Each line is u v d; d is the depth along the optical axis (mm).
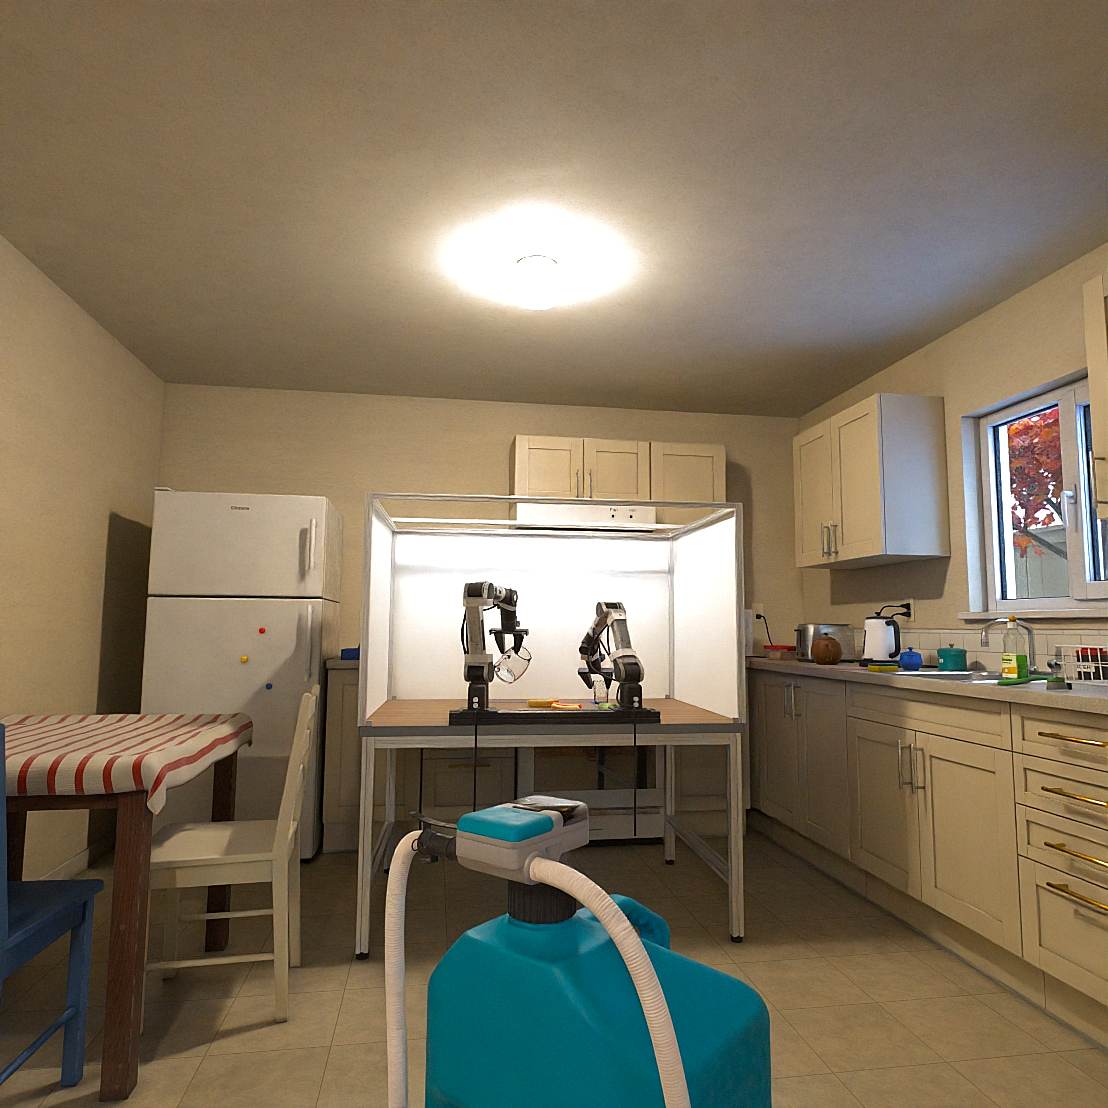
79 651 3241
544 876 913
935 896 2508
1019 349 2971
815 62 1778
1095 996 1901
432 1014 1045
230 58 1779
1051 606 2893
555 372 3954
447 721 2643
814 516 3894
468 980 998
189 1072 1822
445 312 3209
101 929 2671
